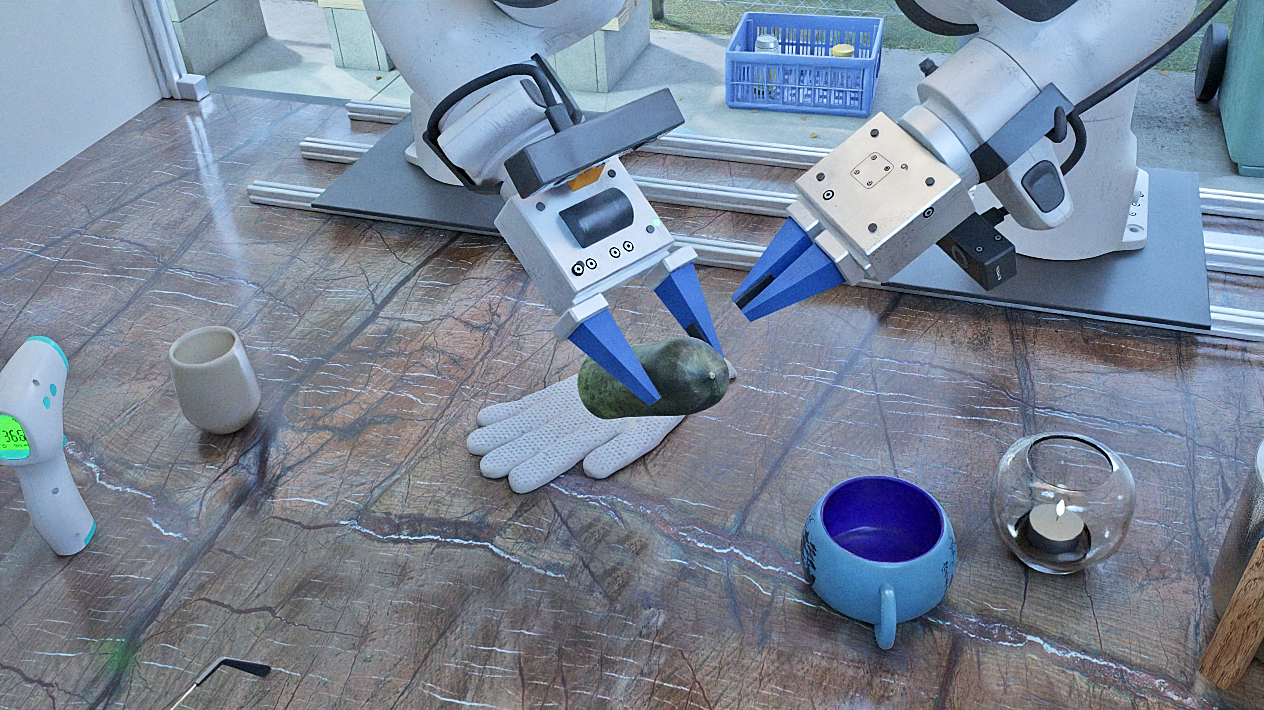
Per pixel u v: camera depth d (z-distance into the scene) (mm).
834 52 3215
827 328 1106
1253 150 2750
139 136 1524
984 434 974
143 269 1256
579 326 747
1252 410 981
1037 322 1096
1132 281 1096
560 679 797
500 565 884
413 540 910
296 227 1312
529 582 869
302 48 3759
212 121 1549
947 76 753
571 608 847
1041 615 819
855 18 3283
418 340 1124
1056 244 1124
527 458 968
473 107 715
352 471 978
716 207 1293
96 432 1037
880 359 1063
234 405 995
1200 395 1000
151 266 1260
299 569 891
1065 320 1096
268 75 3596
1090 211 1110
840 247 761
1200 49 3157
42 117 1427
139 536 929
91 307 1201
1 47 1355
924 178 753
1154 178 1248
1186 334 1069
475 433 992
